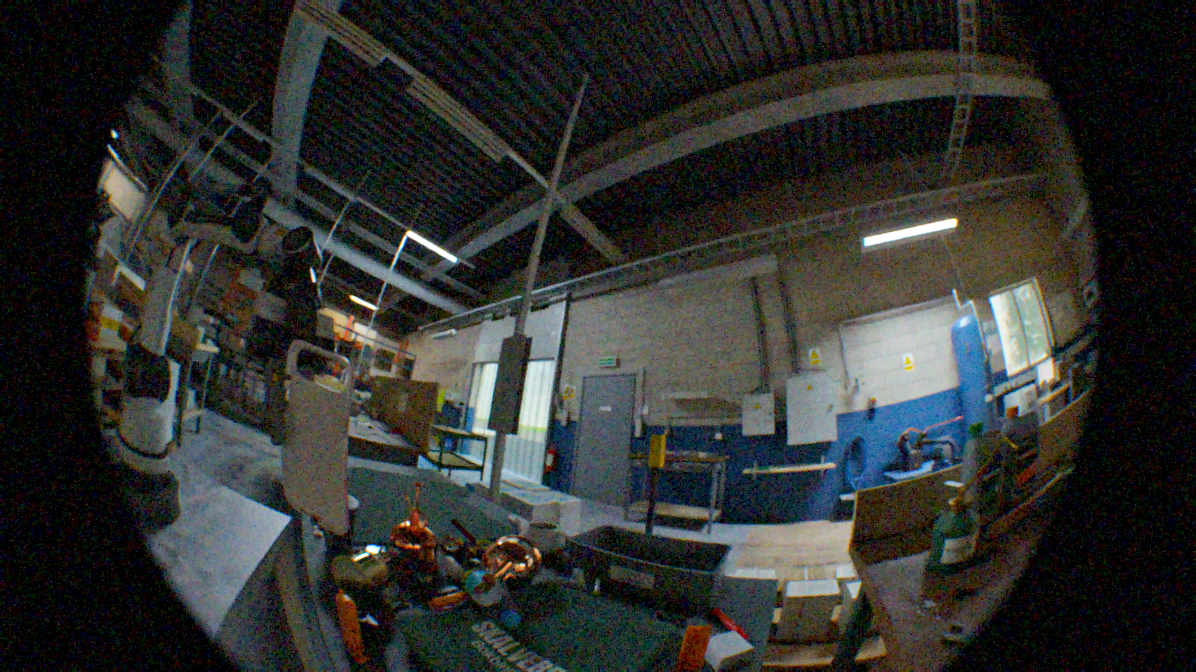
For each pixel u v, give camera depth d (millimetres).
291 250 200
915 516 217
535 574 381
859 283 2768
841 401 2471
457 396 6955
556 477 4422
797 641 370
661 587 371
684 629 261
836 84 1785
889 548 199
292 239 204
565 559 522
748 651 152
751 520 2515
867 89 1597
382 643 118
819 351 2871
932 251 2051
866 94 1656
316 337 196
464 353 7862
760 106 2345
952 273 1765
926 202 2188
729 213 4478
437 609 225
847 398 2434
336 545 263
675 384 3946
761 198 4180
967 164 1532
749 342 3525
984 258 1337
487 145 3074
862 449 2065
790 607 496
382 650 105
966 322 1295
